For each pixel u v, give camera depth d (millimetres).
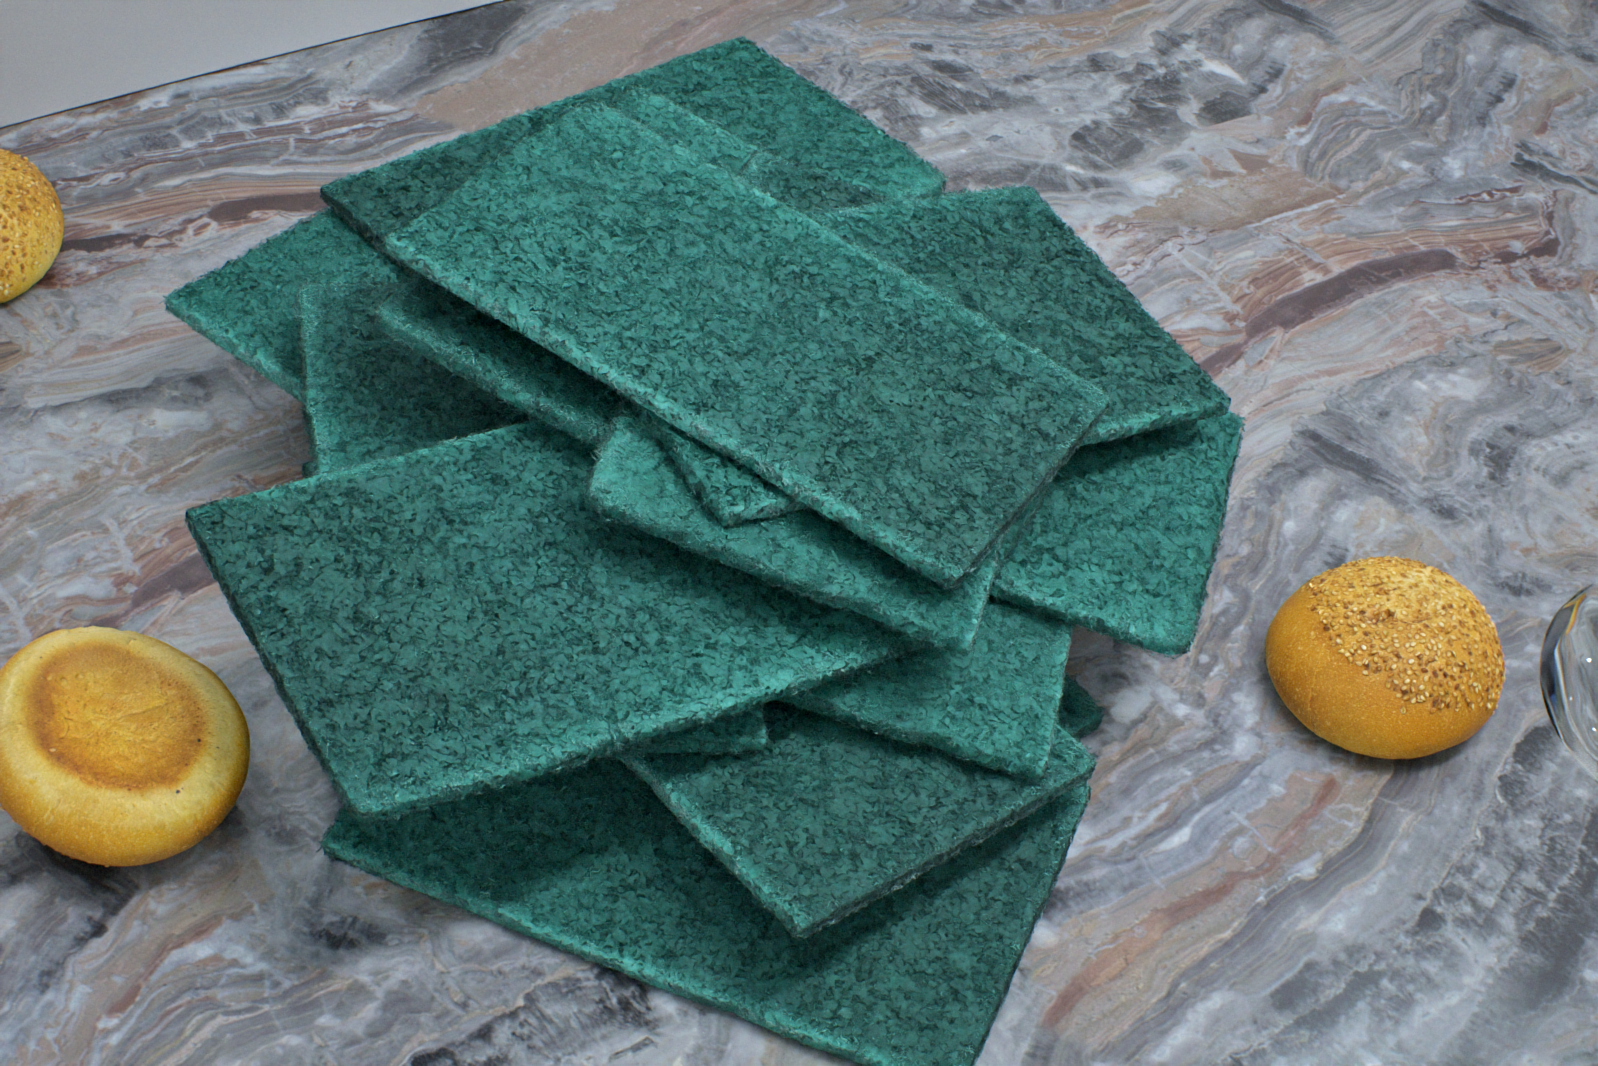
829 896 702
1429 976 752
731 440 732
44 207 902
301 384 817
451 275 751
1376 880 776
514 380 758
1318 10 1125
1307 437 918
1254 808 792
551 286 758
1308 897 769
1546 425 937
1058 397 789
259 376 888
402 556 721
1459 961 757
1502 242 1016
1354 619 805
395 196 887
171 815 713
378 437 782
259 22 1008
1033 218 867
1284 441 915
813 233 814
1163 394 818
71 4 957
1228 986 743
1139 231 994
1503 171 1052
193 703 735
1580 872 785
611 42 1051
